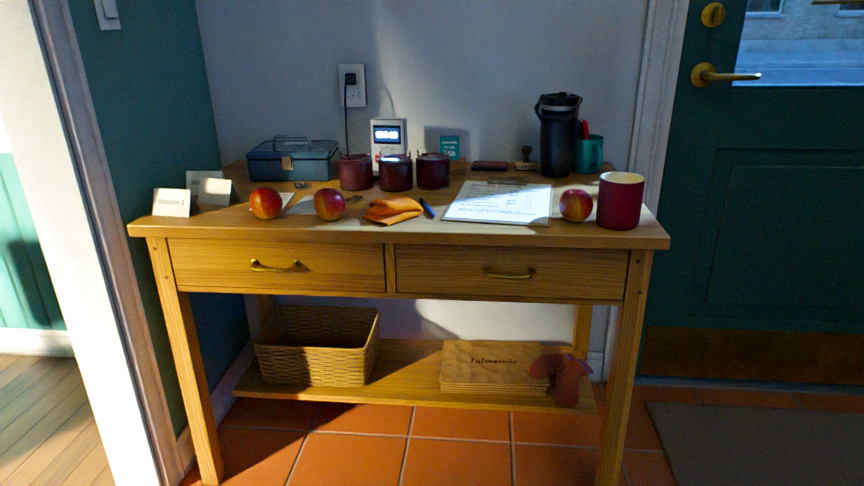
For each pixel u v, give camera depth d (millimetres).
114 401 1329
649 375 1870
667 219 1655
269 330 1698
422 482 1487
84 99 1110
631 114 1544
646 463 1538
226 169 1583
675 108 1530
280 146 1496
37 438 1665
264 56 1581
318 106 1621
